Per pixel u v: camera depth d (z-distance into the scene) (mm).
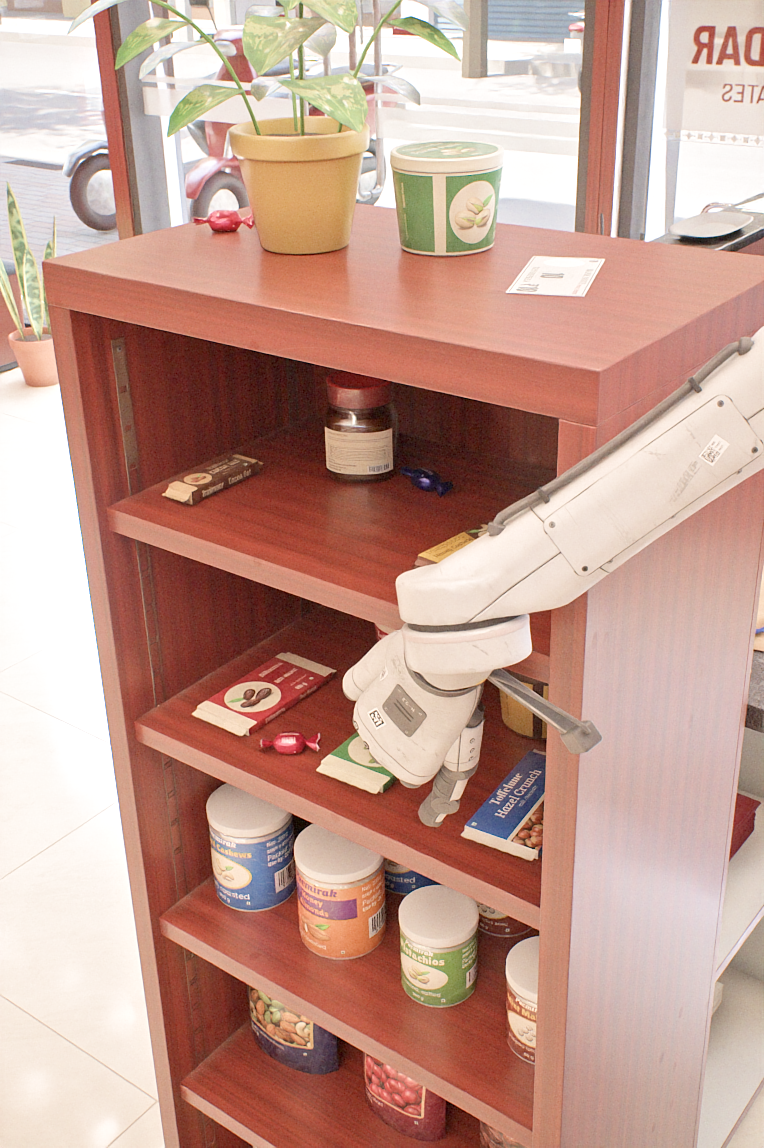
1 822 2669
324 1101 1617
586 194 3691
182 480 1305
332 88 1097
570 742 925
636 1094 1365
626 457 842
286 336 1043
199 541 1225
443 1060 1330
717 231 2263
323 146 1130
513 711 1351
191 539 1231
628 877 1181
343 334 1006
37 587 3590
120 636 1357
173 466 1355
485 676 933
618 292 1053
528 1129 1255
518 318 995
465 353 943
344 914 1428
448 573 870
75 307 1187
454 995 1387
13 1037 2163
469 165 1130
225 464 1340
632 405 937
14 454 4473
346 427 1303
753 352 821
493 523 870
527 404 926
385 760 1066
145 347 1281
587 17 3512
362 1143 1562
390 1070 1537
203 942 1489
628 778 1119
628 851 1164
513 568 859
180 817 1513
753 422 821
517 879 1164
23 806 2714
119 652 1362
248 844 1486
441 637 860
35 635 3352
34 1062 2115
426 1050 1342
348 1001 1404
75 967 2299
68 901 2452
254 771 1318
